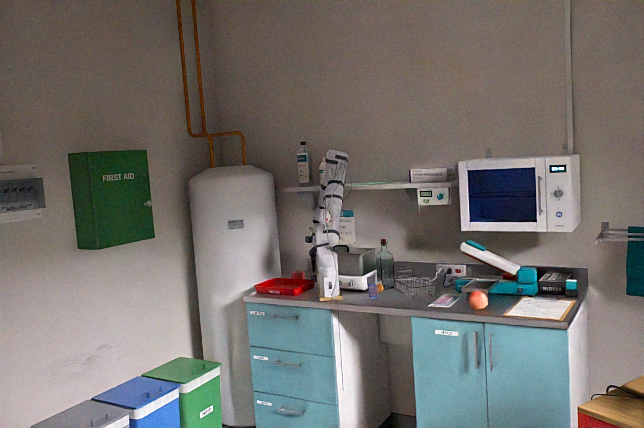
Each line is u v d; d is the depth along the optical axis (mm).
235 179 3219
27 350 2660
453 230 3120
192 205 3337
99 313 2995
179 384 2954
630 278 2602
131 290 3173
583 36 2706
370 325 3180
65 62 2836
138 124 3222
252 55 3616
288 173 3590
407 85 3150
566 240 2847
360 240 3400
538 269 2917
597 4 2663
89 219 2819
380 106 3240
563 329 2294
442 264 3151
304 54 3436
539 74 2818
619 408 1745
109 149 3055
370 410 3173
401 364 3365
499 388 2448
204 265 3313
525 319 2349
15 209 2465
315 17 3372
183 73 3456
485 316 2428
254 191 3265
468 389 2515
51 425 2580
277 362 2959
